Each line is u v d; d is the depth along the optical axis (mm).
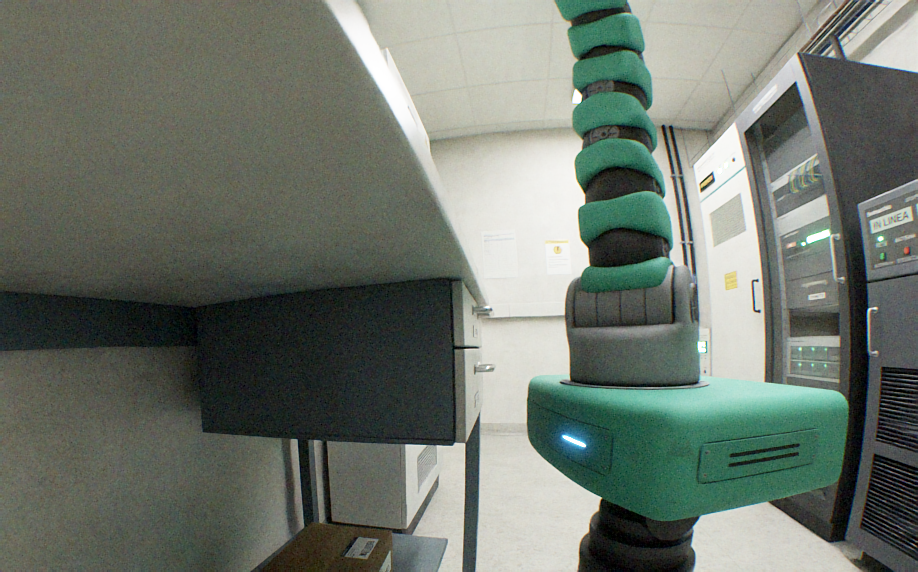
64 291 465
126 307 609
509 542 1411
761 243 1298
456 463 2545
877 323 655
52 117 118
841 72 653
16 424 469
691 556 387
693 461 245
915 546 461
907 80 527
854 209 735
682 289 334
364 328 646
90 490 593
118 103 123
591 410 338
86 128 134
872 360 685
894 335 589
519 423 3260
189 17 88
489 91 2476
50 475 520
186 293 603
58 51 84
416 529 1597
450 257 455
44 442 515
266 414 723
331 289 660
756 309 1495
